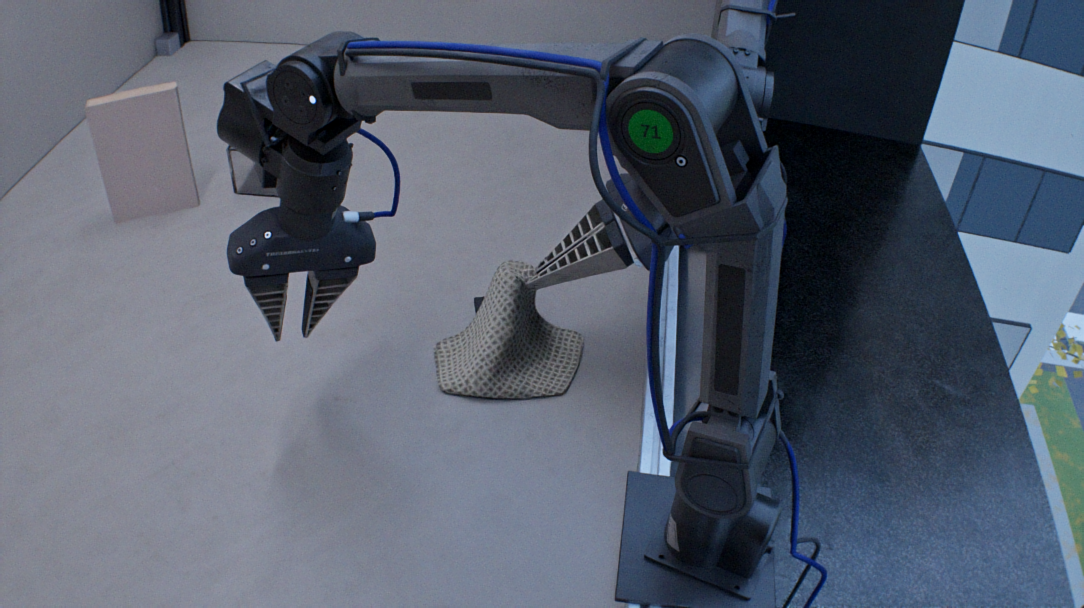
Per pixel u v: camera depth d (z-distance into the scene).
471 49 0.475
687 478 0.594
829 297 2.242
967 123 10.003
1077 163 10.012
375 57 0.543
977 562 1.583
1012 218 10.694
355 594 0.674
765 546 0.634
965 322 2.203
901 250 2.449
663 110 0.431
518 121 1.322
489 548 0.723
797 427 1.865
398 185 0.706
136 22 1.381
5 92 1.048
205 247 1.022
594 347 0.932
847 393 1.959
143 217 1.065
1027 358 12.403
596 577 0.707
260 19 1.497
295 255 0.690
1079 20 8.631
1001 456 1.819
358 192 1.138
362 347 0.906
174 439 0.782
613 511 0.763
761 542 0.631
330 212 0.667
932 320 2.198
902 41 2.746
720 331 0.525
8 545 0.655
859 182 2.743
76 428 0.776
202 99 1.337
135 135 0.985
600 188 0.448
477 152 1.239
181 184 1.059
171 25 1.486
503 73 0.486
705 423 0.617
